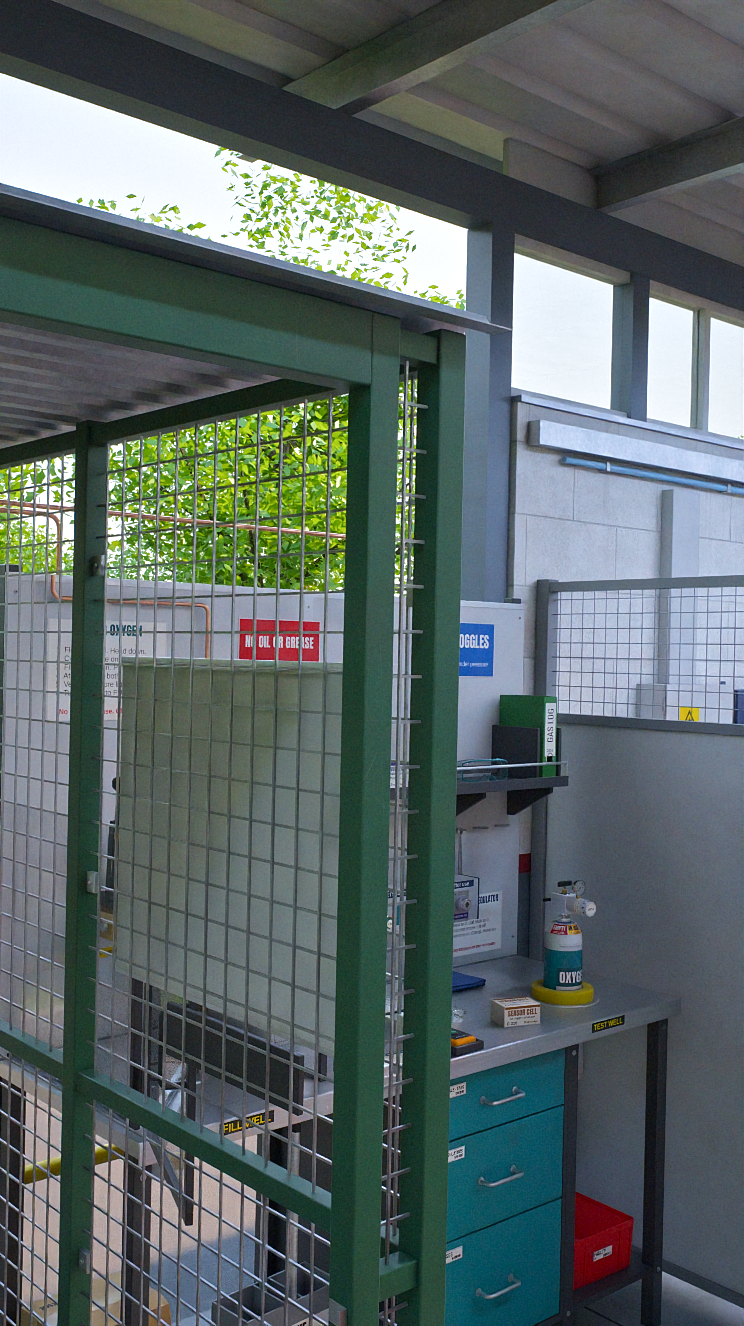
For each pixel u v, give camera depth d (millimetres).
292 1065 1615
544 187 4130
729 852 3511
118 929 1993
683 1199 3609
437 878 1410
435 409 1406
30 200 1038
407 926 1429
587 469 4199
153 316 1161
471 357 3975
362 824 1338
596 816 3863
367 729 1339
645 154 4113
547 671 4003
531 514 4023
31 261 1082
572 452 4128
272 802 1651
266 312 1244
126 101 3114
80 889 2011
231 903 1762
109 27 3047
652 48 3413
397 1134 1464
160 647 3011
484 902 3751
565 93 3761
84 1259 2005
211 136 3314
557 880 3976
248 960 1690
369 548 1337
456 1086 2894
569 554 4147
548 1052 3104
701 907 3577
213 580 1762
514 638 3820
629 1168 3753
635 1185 3736
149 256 1157
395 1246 1444
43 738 2142
